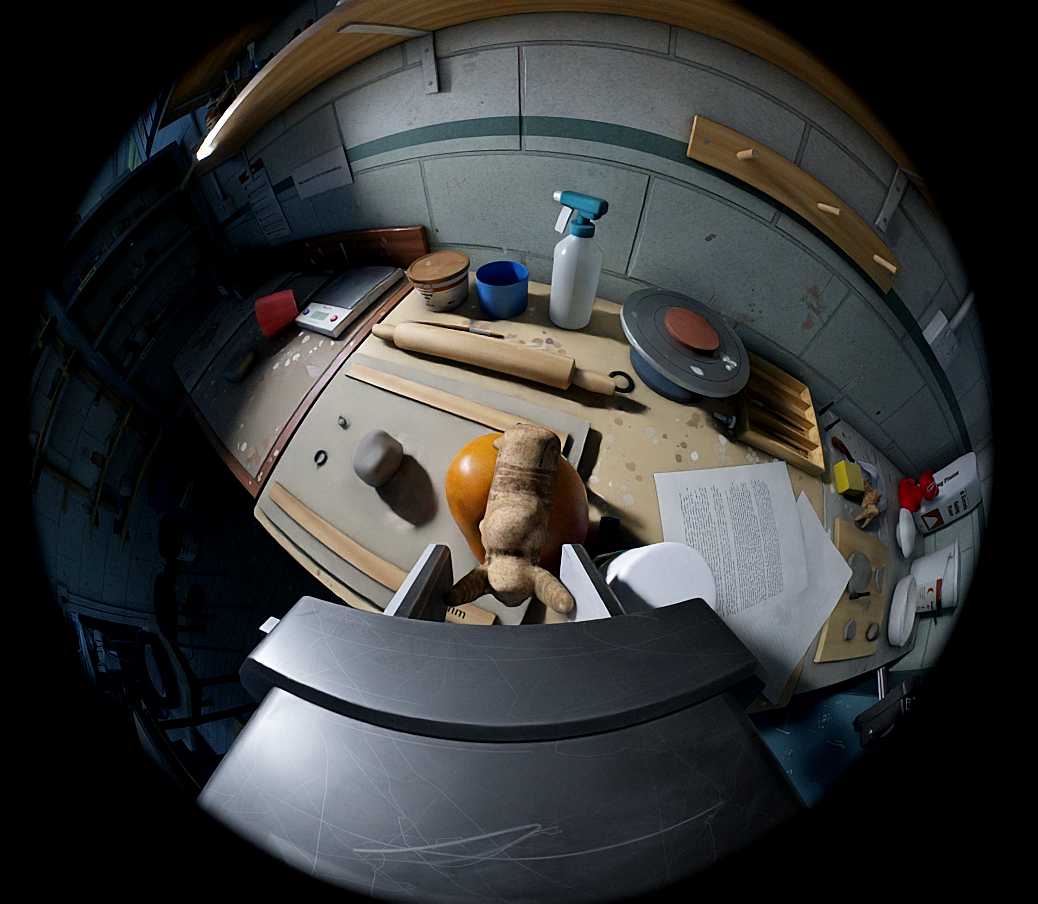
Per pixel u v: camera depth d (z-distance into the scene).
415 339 0.386
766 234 0.220
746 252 0.265
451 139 0.284
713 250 0.297
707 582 0.097
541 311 0.461
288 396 0.396
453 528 0.282
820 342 0.280
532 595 0.107
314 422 0.352
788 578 0.222
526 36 0.095
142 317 0.418
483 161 0.314
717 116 0.118
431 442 0.331
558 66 0.137
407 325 0.392
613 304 0.472
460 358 0.382
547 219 0.383
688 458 0.323
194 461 0.809
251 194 0.398
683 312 0.336
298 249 0.583
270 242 0.599
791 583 0.217
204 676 0.455
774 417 0.342
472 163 0.321
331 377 0.413
